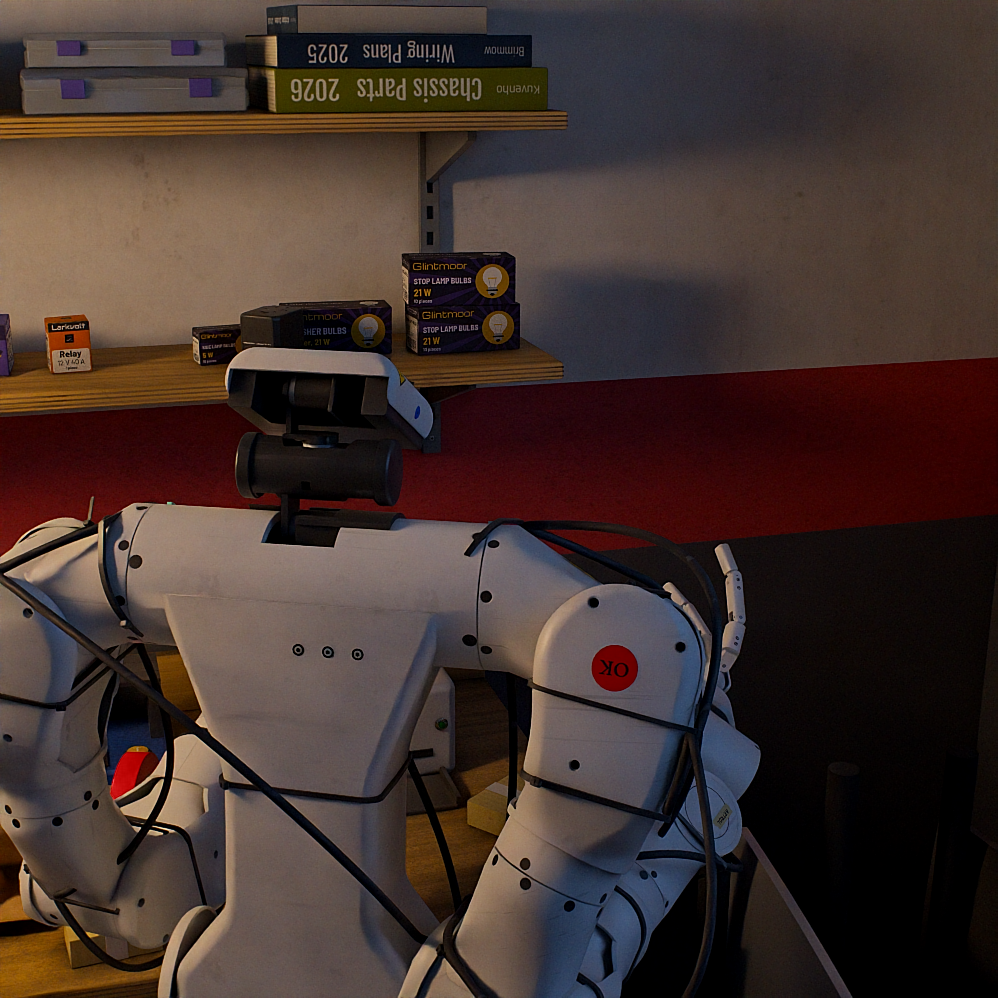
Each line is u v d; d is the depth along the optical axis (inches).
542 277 76.55
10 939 57.17
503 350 70.58
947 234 82.29
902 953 96.06
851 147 79.24
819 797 90.68
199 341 66.73
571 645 38.30
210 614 40.90
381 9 62.79
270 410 42.12
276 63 61.19
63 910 47.23
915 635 89.26
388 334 69.46
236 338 67.35
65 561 41.84
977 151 81.37
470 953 40.62
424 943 41.93
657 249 77.84
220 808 51.62
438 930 42.01
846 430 84.00
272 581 40.52
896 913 94.97
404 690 40.28
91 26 67.31
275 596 40.51
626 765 37.84
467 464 78.29
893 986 96.65
